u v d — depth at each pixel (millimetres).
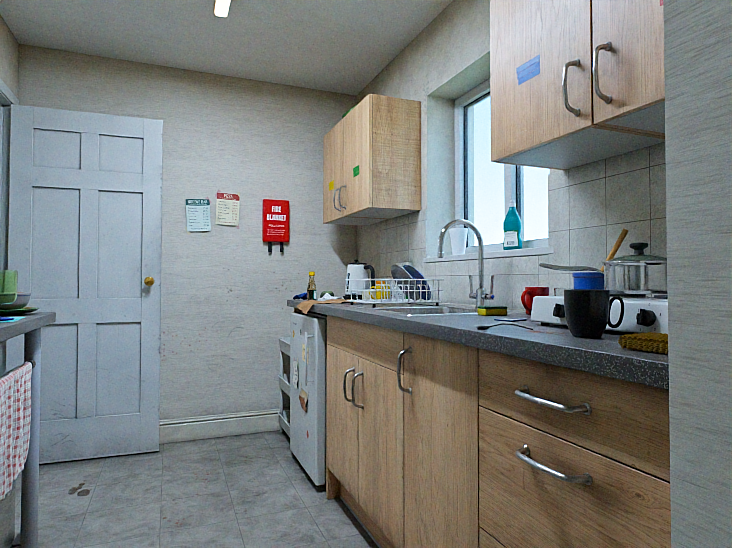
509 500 1056
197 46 2844
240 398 3234
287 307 3366
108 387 2813
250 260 3279
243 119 3283
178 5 2420
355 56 2969
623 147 1394
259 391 3282
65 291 2750
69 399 2745
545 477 956
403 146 2612
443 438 1312
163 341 3065
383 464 1675
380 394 1705
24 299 1617
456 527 1249
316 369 2345
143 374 2865
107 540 1908
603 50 1163
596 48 1135
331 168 3126
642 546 760
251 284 3278
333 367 2195
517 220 2065
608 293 978
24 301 1619
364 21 2567
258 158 3315
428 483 1385
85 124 2792
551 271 1727
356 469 1914
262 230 3300
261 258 3307
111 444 2800
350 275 2878
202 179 3175
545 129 1341
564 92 1219
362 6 2427
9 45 2646
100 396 2798
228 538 1923
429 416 1384
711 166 620
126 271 2859
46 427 2692
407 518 1504
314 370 2366
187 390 3112
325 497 2288
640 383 722
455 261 2309
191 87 3163
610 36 1145
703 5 632
